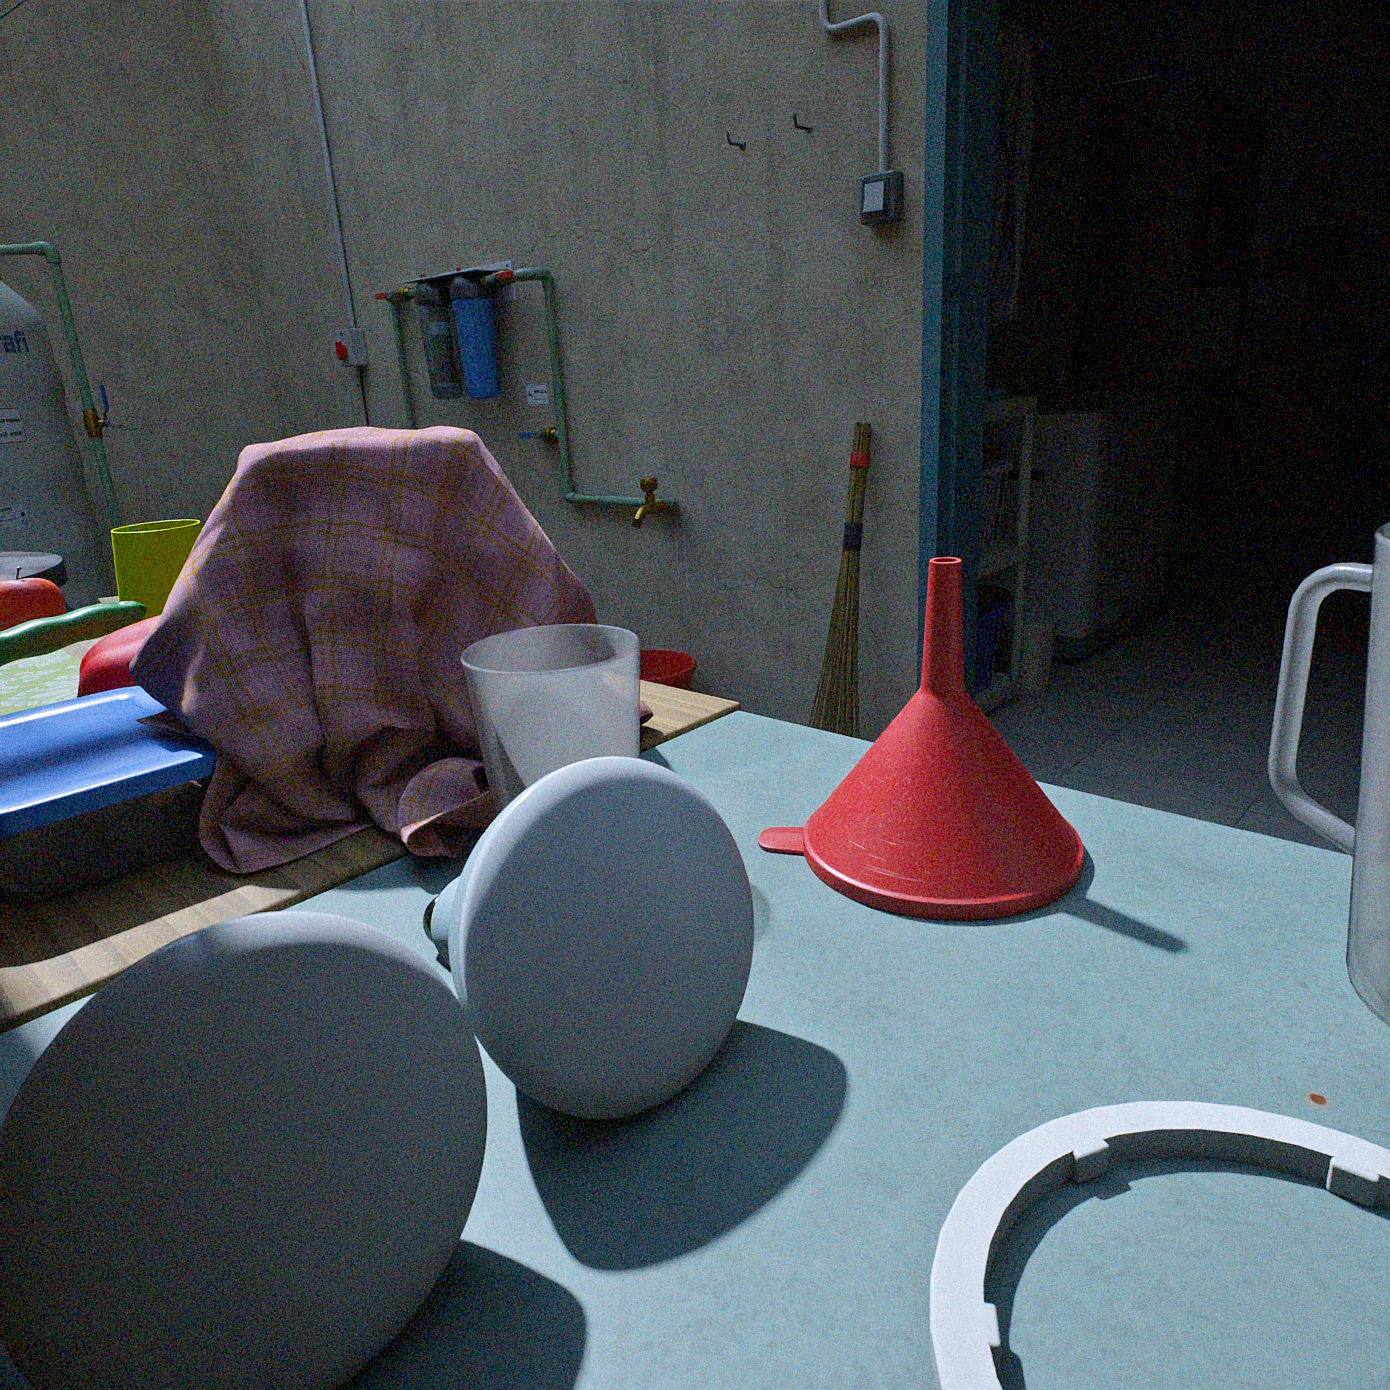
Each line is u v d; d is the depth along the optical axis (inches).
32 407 100.78
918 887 14.69
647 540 107.61
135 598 27.95
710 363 95.26
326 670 18.20
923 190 76.69
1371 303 263.07
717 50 85.55
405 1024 8.79
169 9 135.28
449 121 110.86
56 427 104.88
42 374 102.44
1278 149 209.39
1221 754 97.93
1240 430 221.74
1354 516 216.10
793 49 80.80
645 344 100.19
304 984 8.27
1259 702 111.05
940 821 14.89
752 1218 9.70
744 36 83.45
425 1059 8.85
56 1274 6.91
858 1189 9.96
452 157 112.14
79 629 25.00
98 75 130.61
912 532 85.41
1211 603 153.16
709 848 11.82
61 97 128.07
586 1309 8.86
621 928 10.72
